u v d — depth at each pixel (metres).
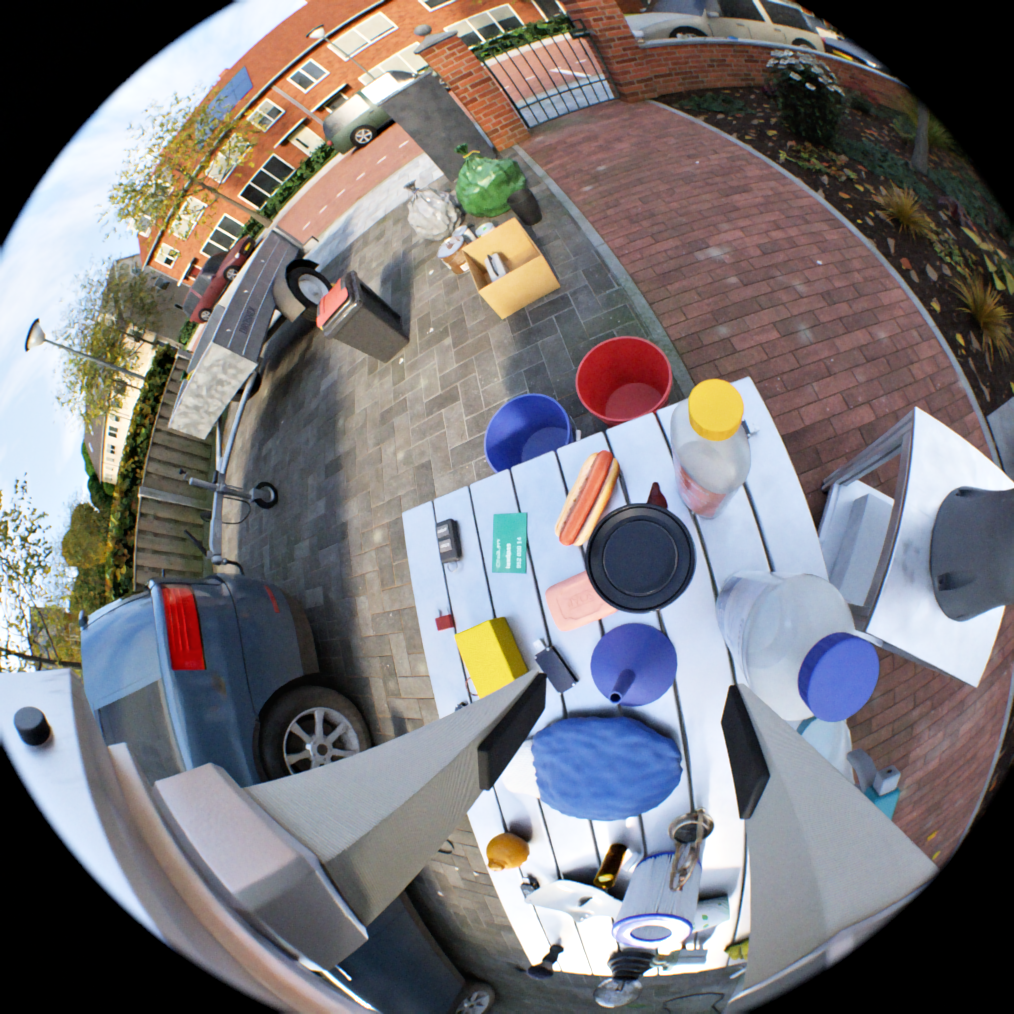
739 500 0.370
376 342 1.713
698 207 1.177
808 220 0.896
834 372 0.847
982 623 0.167
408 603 1.475
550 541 0.473
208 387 1.781
